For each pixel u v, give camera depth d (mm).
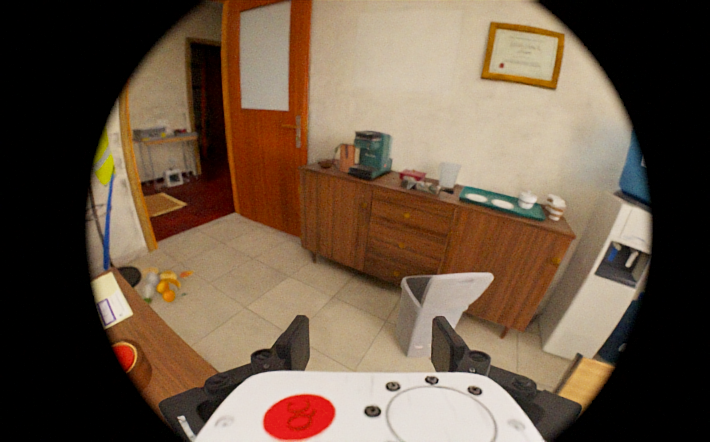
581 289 1154
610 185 1221
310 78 1856
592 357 1227
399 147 1737
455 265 1364
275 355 111
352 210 1556
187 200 2911
